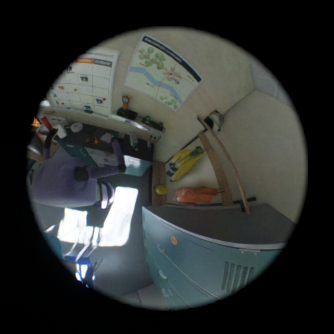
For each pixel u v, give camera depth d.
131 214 1.083
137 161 0.878
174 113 0.628
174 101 0.492
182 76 0.265
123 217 0.964
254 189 0.260
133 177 1.464
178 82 0.317
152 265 0.398
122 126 0.692
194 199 0.606
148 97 0.439
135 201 1.260
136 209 1.192
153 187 1.212
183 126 0.800
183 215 0.554
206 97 0.416
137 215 1.142
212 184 0.620
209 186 0.646
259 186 0.230
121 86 0.280
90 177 0.280
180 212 0.680
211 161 0.638
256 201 0.223
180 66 0.187
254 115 0.233
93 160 0.713
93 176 0.301
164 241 0.385
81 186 0.252
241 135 0.386
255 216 0.133
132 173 1.305
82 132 0.405
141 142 0.935
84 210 0.561
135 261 0.558
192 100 0.473
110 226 0.735
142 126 0.583
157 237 0.489
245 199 0.192
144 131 0.837
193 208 0.745
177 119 0.703
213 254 0.112
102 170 0.345
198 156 0.689
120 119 0.458
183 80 0.297
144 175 1.660
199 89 0.356
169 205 1.198
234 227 0.158
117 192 1.113
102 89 0.226
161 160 1.629
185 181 0.995
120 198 1.101
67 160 0.173
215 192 0.478
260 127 0.212
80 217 0.456
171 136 0.967
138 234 0.942
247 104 0.257
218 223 0.251
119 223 0.862
